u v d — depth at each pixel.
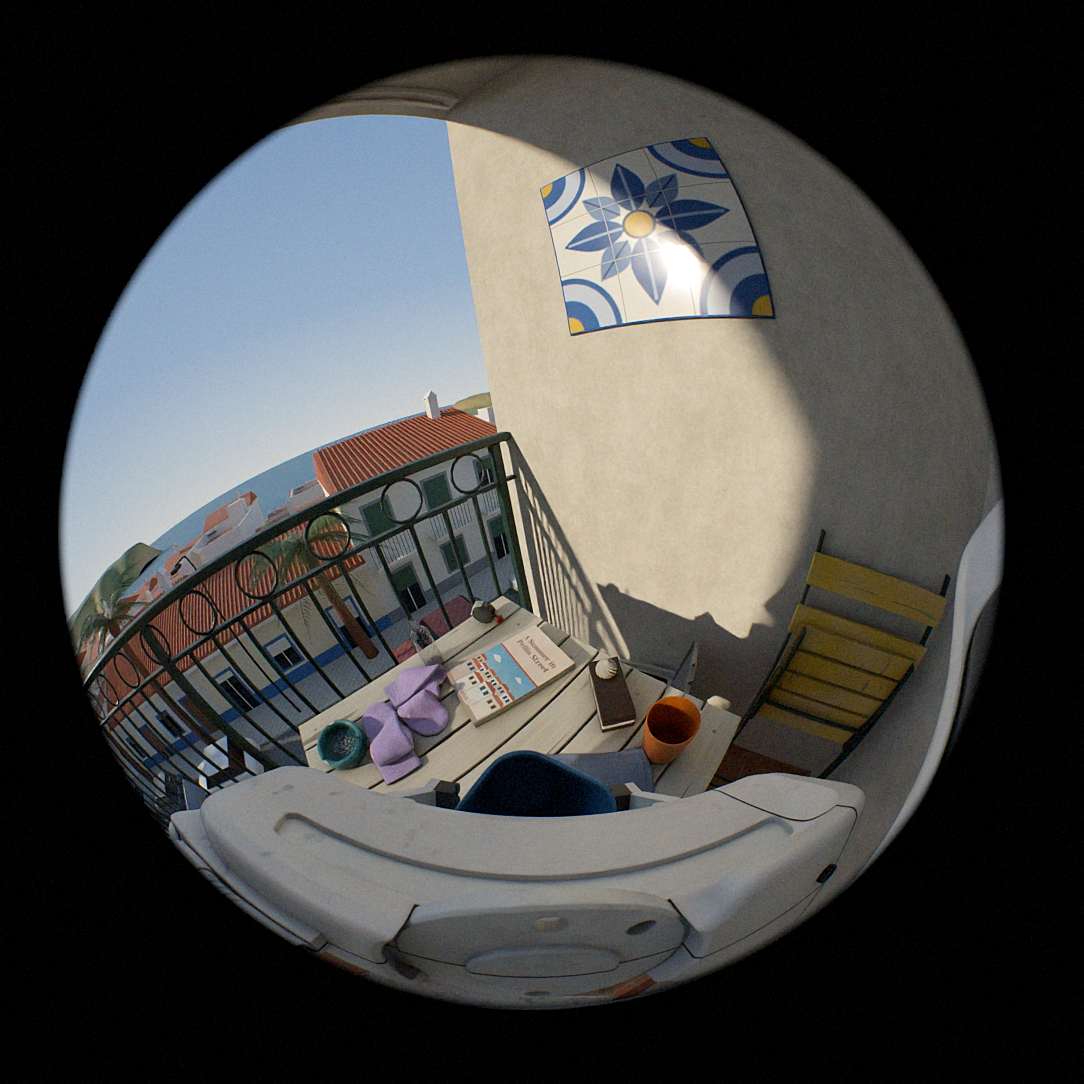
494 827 0.062
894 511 0.233
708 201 0.219
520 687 0.474
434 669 0.511
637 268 0.408
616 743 0.364
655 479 0.630
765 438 0.411
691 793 0.257
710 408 0.469
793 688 0.428
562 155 0.292
